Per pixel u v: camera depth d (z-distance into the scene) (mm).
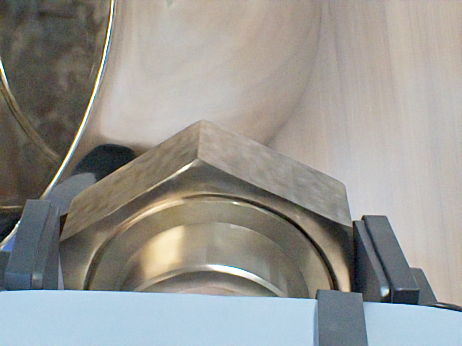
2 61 562
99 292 188
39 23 552
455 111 484
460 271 488
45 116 554
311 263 252
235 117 447
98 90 299
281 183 252
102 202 257
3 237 316
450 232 488
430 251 492
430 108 488
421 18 487
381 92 496
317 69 506
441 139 487
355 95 500
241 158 254
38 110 556
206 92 408
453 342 181
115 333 176
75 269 254
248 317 183
